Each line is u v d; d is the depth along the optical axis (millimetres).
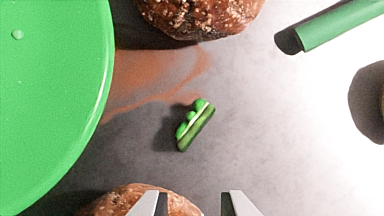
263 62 291
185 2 226
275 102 292
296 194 295
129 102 262
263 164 288
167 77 270
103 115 257
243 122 285
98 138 256
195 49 276
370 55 316
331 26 288
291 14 298
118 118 260
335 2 309
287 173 293
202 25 234
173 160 270
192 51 276
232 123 283
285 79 295
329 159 303
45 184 187
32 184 185
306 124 299
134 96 263
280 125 293
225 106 282
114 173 258
